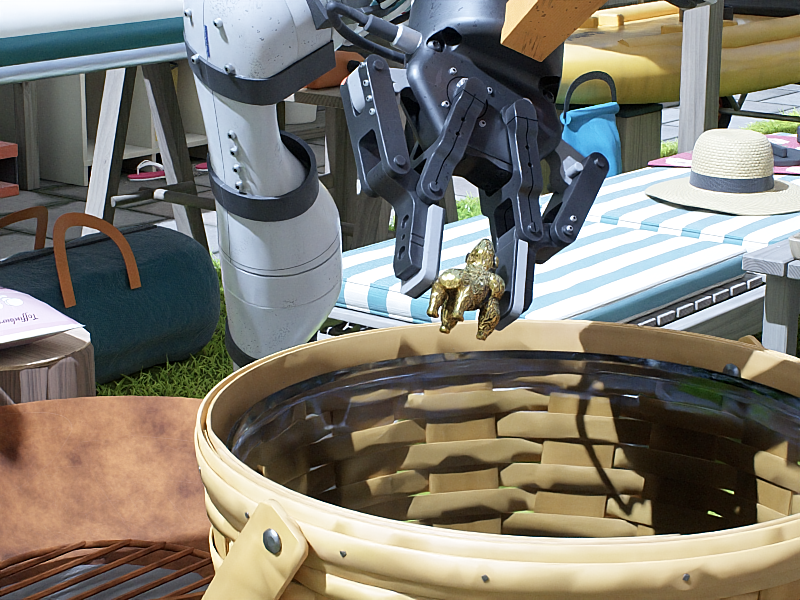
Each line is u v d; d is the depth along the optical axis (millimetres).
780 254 2853
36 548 2255
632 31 5284
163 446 2356
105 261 3574
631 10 5840
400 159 780
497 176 821
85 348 2539
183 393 3569
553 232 815
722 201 3518
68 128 5590
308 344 960
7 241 4854
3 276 3415
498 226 823
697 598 708
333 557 726
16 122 5493
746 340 976
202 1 1169
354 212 4521
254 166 1239
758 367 952
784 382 939
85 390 2534
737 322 3123
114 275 3545
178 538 2285
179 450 2351
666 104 7361
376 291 2949
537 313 2777
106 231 3548
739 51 5202
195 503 2316
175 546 2238
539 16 797
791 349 2928
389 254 3147
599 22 5624
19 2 2914
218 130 1237
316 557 735
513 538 699
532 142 821
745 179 3555
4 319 2455
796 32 5461
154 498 2328
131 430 2367
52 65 2897
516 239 800
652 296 2967
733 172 3553
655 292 2975
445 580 704
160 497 2328
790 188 3657
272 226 1274
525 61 832
